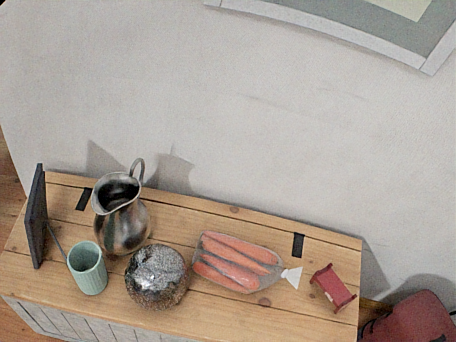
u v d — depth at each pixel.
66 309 0.794
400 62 0.583
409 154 0.809
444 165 0.822
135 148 0.837
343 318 1.016
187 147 0.839
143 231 0.813
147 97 0.686
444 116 0.688
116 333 0.969
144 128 0.774
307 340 0.964
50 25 0.457
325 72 0.627
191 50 0.579
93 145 0.815
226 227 0.990
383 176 0.890
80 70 0.587
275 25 0.531
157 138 0.808
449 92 0.628
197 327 0.884
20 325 1.107
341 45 0.565
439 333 1.095
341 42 0.558
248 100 0.704
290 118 0.747
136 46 0.555
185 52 0.583
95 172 0.916
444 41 0.500
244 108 0.725
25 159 0.833
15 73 0.546
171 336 0.919
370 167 0.867
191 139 0.814
